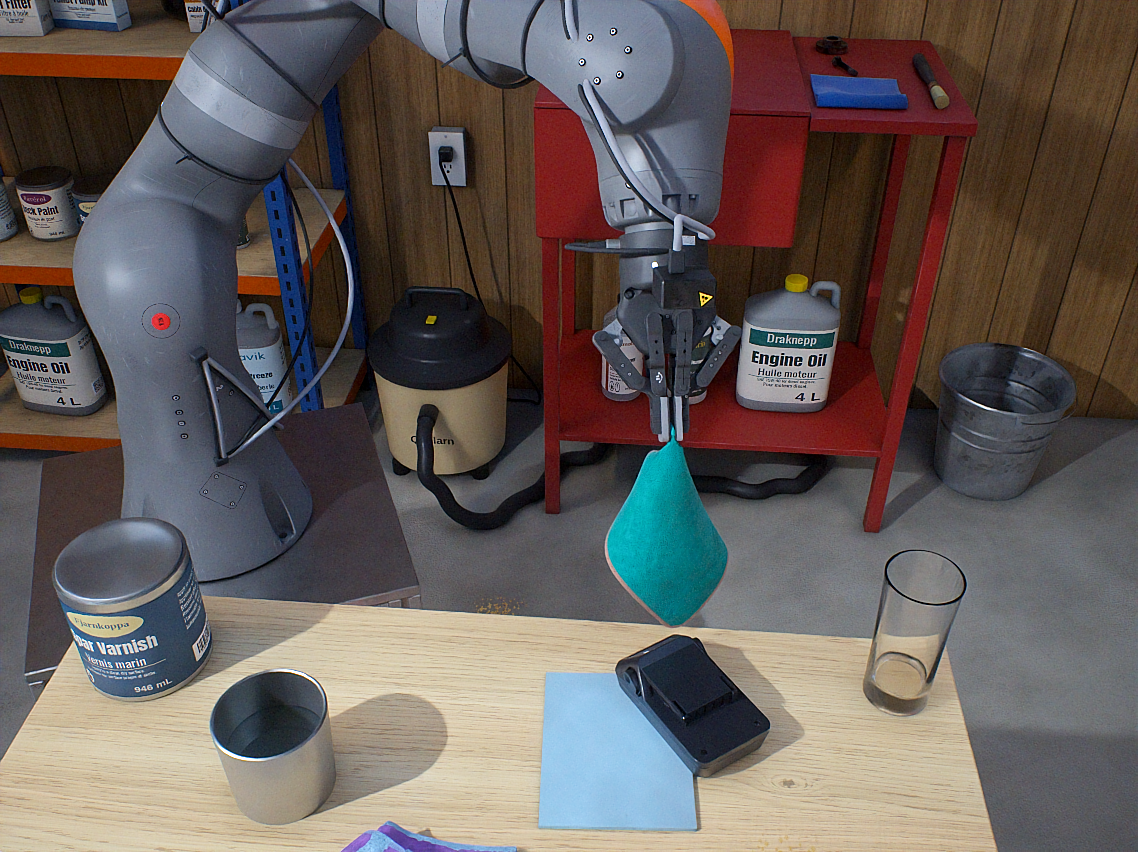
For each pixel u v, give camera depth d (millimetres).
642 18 830
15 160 2508
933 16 2154
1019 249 2426
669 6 858
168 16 2093
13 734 1901
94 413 2500
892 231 2339
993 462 2339
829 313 2181
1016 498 2420
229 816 861
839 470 2498
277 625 1025
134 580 901
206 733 925
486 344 2347
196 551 1318
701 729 894
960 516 2370
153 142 1141
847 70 1978
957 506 2397
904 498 2419
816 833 850
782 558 2263
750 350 2237
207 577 1330
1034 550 2284
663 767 894
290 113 1109
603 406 2327
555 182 1910
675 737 889
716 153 894
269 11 1098
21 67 1936
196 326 1152
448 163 2374
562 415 2300
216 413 1218
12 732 1904
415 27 980
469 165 2420
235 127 1091
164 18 2082
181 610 929
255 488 1331
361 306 2625
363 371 2684
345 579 1339
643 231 892
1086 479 2474
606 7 839
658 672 926
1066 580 2213
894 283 2501
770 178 1872
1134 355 2557
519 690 963
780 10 2172
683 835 848
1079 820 1769
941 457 2442
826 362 2236
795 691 963
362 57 2299
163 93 2383
